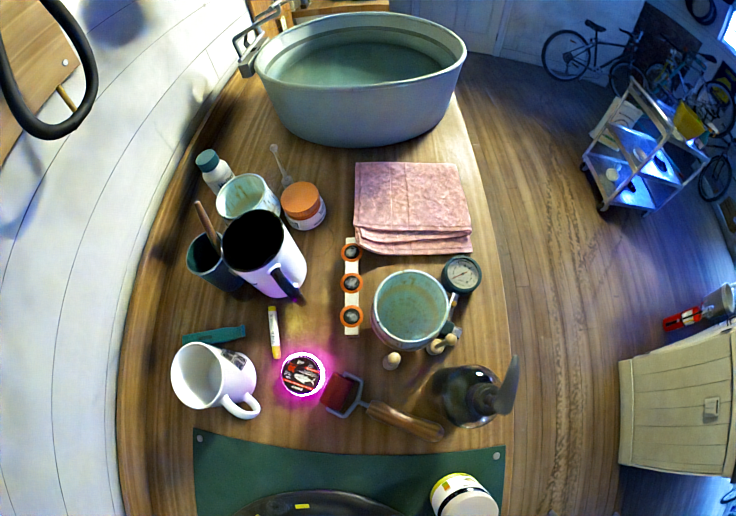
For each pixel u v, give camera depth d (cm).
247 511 25.5
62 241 21.2
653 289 120.8
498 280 39.6
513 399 17.2
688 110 68.0
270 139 54.4
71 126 15.0
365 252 42.4
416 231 42.1
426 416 32.4
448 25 208.3
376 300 29.8
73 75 16.4
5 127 7.6
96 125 24.2
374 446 31.0
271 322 37.2
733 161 109.8
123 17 20.2
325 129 46.8
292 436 31.7
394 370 35.1
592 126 185.2
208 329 38.0
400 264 41.3
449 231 41.7
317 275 41.1
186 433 31.1
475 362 34.9
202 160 36.1
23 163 12.7
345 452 30.7
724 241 130.2
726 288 88.3
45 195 17.5
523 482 88.4
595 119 190.7
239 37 37.5
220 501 26.4
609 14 133.8
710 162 132.5
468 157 50.0
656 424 66.0
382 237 41.7
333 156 51.0
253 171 50.6
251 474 28.8
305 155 51.5
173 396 33.5
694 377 51.5
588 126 184.6
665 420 61.1
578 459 88.4
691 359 56.1
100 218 28.4
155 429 30.9
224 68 57.0
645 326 112.1
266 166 50.9
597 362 108.4
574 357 111.2
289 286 29.9
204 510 25.3
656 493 61.0
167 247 42.6
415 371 34.9
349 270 39.1
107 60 21.6
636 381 89.4
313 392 33.1
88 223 26.0
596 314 119.0
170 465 28.4
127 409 27.9
